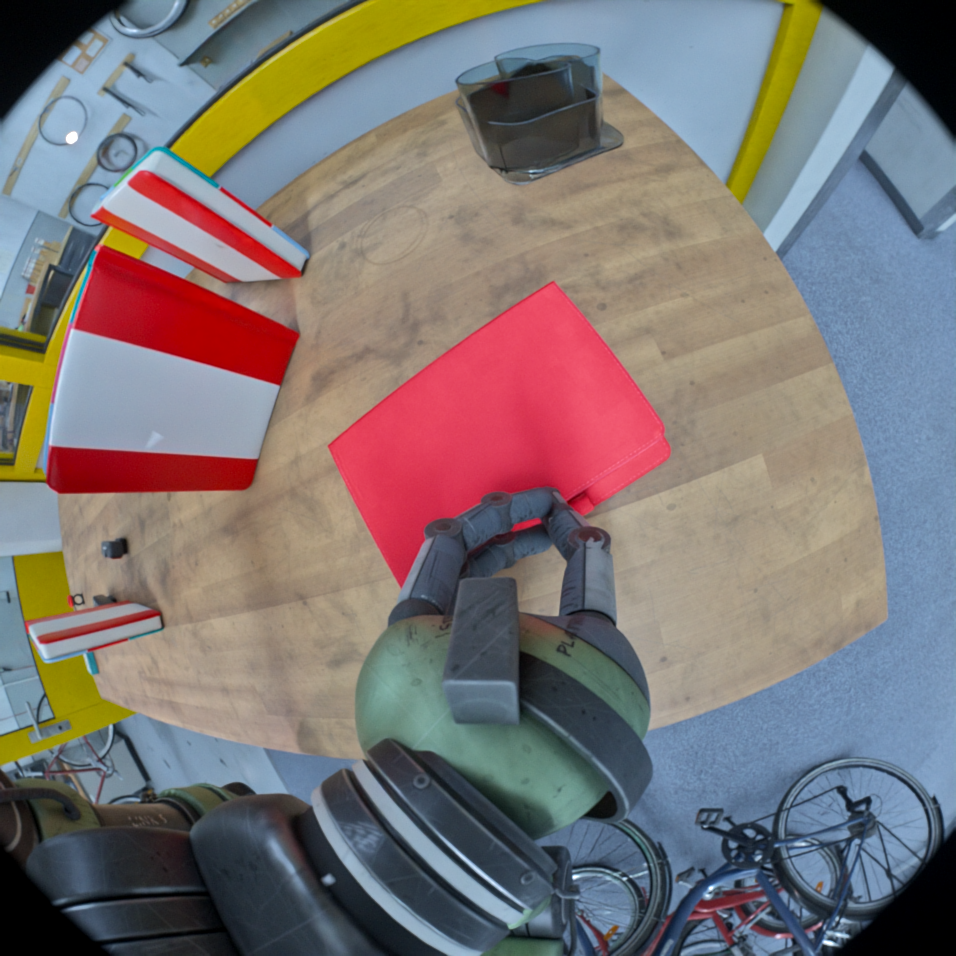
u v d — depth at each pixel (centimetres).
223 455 27.4
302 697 30.4
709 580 20.8
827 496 18.1
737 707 82.5
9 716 110.3
